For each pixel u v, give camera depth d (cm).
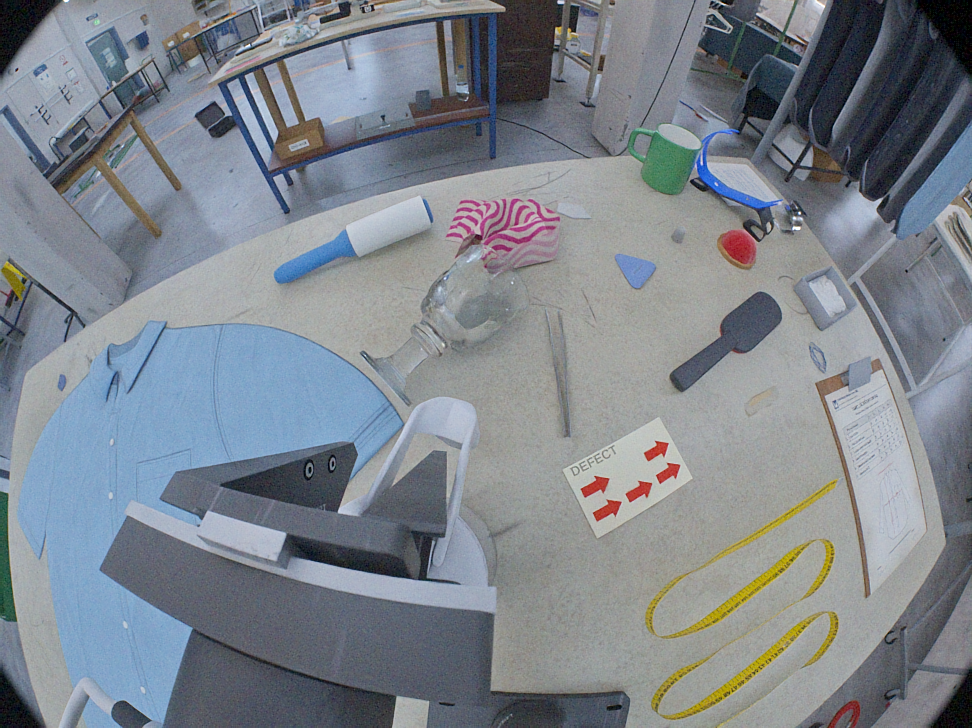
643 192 49.4
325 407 35.7
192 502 6.7
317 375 37.2
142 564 5.1
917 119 21.3
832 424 33.4
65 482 30.2
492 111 153.4
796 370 36.9
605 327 39.4
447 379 37.2
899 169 34.4
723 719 21.0
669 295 41.3
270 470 9.6
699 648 25.2
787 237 47.1
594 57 177.1
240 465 9.3
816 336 39.0
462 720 22.7
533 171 50.9
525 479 33.0
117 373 37.3
